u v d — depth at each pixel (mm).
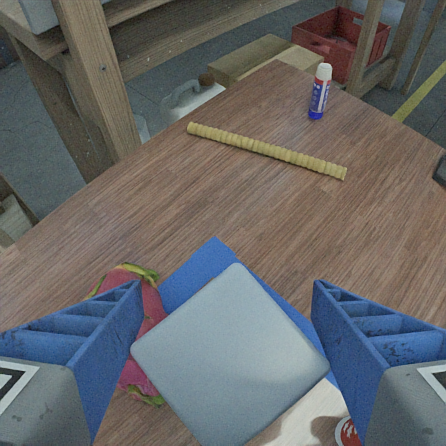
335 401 246
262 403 95
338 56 1223
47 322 87
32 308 303
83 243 342
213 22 560
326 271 312
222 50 1889
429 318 277
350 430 201
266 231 340
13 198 1055
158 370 101
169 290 310
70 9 280
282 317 105
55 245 342
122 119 426
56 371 61
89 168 1015
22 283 318
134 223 353
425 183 364
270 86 475
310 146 403
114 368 90
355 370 77
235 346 103
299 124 426
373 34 827
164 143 417
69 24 290
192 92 930
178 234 343
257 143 389
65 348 77
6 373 58
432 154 390
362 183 368
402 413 52
